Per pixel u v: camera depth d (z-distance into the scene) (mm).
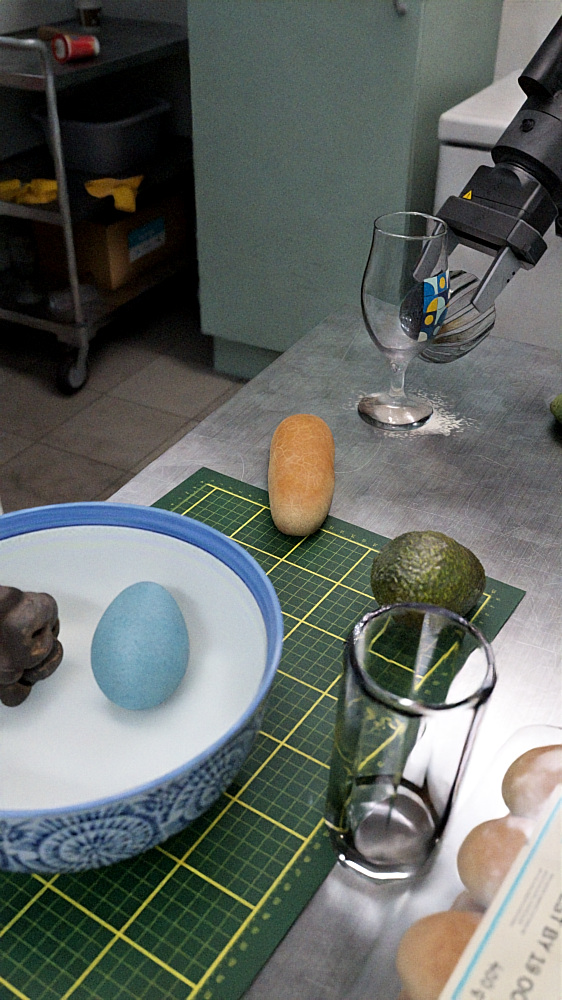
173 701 595
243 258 2597
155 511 614
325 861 527
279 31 2231
